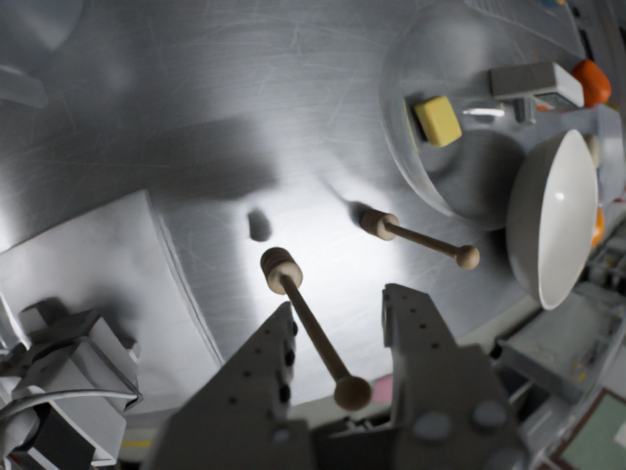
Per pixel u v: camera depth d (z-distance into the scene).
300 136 0.197
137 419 0.198
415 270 0.243
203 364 0.193
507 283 0.291
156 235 0.170
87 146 0.157
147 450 1.139
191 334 0.187
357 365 0.246
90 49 0.142
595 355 0.993
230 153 0.187
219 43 0.170
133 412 0.183
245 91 0.181
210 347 0.198
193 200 0.185
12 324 0.151
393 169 0.220
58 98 0.142
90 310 0.161
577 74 0.264
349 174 0.211
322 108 0.197
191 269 0.193
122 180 0.169
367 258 0.227
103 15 0.138
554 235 0.290
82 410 0.077
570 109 0.294
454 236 0.250
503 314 1.667
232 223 0.195
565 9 0.253
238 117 0.184
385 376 1.412
